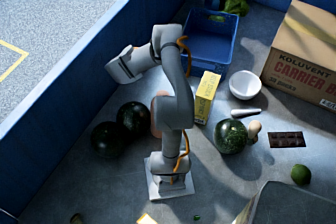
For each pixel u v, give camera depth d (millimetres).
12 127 767
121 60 905
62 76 864
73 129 1047
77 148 1091
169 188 985
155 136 1112
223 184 1040
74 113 1009
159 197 998
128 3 1014
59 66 865
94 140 997
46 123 891
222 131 1017
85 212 980
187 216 984
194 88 1233
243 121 1164
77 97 983
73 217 941
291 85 1188
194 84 1243
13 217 970
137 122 1031
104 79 1094
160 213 986
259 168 1072
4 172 809
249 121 1165
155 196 999
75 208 986
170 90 1226
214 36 1370
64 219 967
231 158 1088
